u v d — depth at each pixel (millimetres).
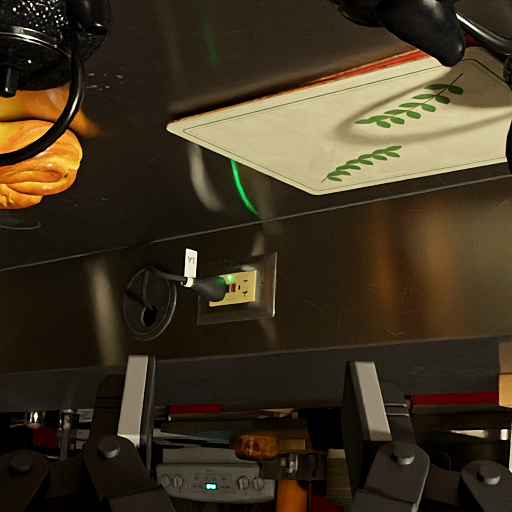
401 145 898
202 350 1202
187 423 4274
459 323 990
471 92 782
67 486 233
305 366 1214
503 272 970
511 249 970
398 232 1057
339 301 1088
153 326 1258
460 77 757
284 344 1124
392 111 825
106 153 986
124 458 235
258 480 4877
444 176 1002
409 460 238
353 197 1081
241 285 1174
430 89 780
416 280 1031
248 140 905
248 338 1160
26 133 898
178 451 5319
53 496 230
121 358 1289
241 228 1201
